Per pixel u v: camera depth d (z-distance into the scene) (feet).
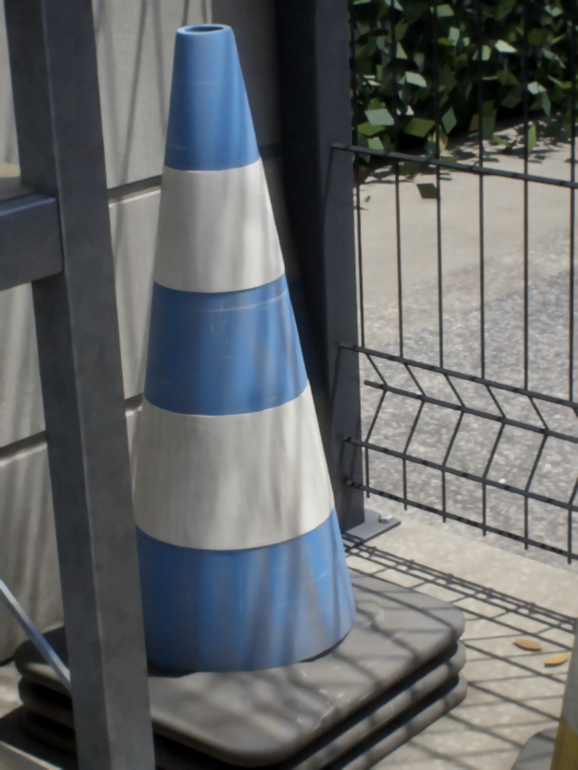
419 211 10.122
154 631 4.818
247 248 4.550
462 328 8.156
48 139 3.259
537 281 8.821
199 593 4.718
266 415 4.638
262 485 4.663
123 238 5.422
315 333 5.906
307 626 4.786
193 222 4.523
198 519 4.676
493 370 7.631
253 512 4.668
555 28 11.048
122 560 3.588
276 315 4.634
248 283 4.564
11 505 5.315
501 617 5.574
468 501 6.403
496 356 7.791
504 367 7.659
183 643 4.765
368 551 6.048
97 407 3.454
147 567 4.808
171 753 4.669
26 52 3.232
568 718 4.183
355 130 5.640
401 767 4.817
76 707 3.720
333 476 6.053
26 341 5.232
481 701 5.114
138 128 5.374
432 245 9.483
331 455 6.025
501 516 6.274
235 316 4.568
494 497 6.425
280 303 4.648
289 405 4.682
